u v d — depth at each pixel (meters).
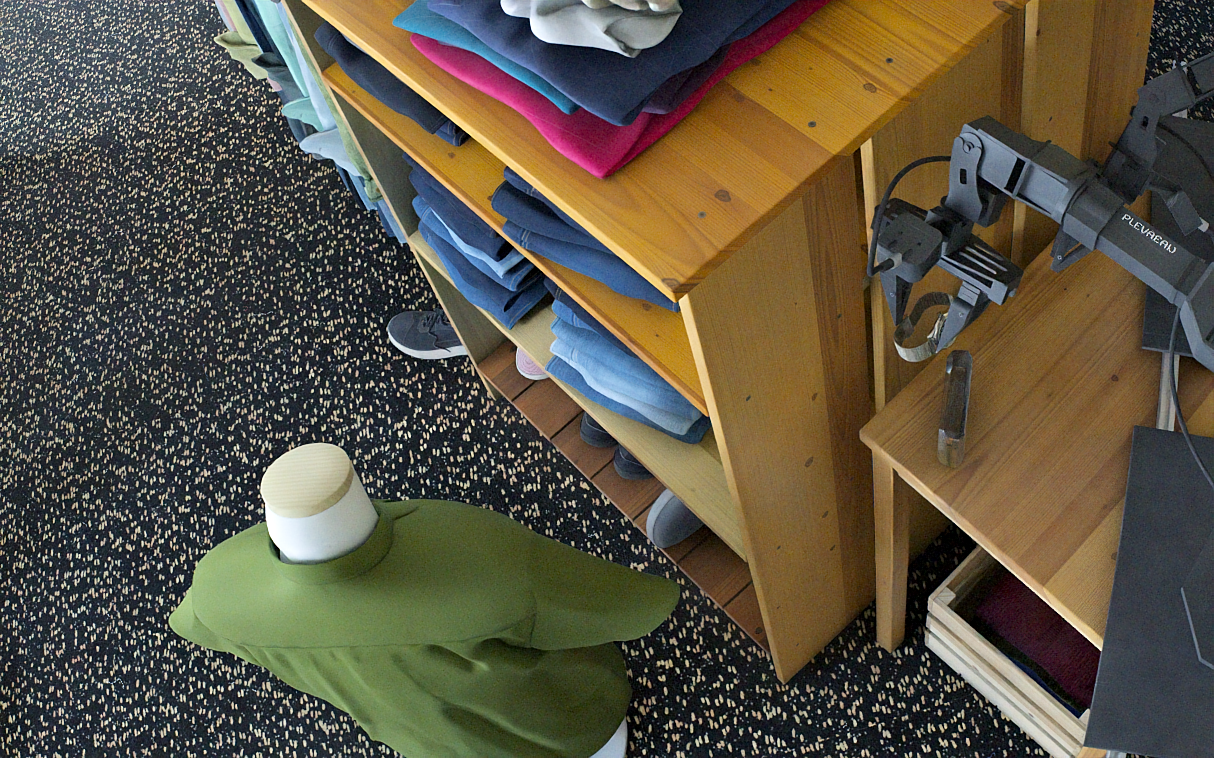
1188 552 1.239
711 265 1.055
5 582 2.501
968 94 1.244
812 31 1.164
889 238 1.065
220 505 2.484
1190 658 1.177
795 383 1.367
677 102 1.125
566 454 2.218
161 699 2.276
